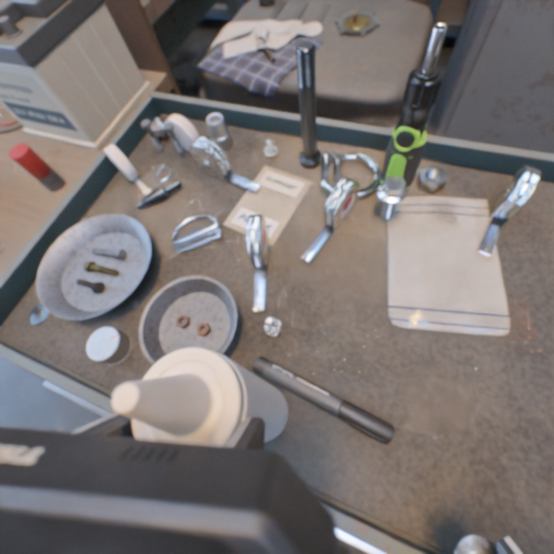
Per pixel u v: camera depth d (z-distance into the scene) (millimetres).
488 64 600
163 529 53
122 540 51
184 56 2252
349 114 746
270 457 73
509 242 344
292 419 290
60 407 1225
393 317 321
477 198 374
